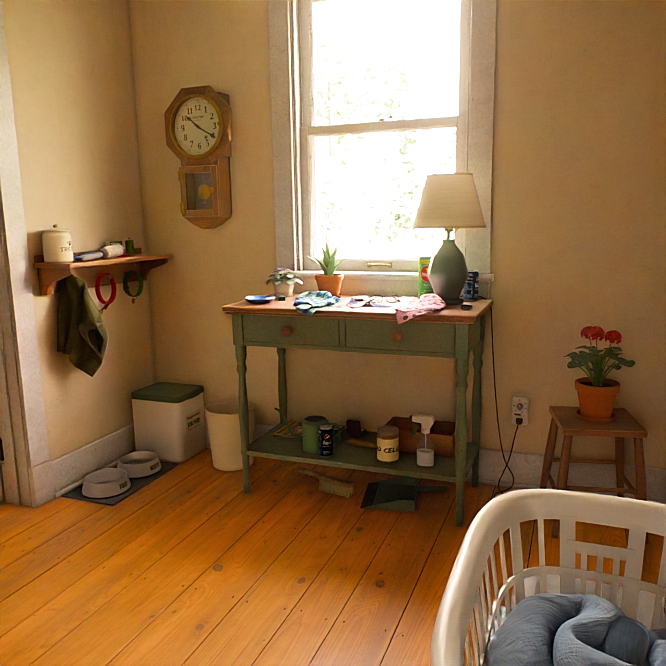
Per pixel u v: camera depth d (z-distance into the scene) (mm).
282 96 2757
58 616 1857
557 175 2432
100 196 2854
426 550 2188
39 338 2568
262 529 2356
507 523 967
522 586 986
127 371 3085
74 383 2760
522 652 770
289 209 2837
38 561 2161
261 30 2758
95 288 2787
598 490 2217
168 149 3027
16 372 2471
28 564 2143
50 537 2326
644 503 961
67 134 2655
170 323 3197
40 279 2540
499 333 2615
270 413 3077
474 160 2515
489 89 2450
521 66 2411
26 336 2485
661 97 2265
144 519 2453
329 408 2957
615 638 808
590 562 2093
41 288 2547
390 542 2246
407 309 2262
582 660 752
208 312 3104
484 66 2442
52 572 2091
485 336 2638
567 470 2225
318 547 2221
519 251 2530
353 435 2779
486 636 836
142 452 2997
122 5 2928
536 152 2445
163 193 3080
